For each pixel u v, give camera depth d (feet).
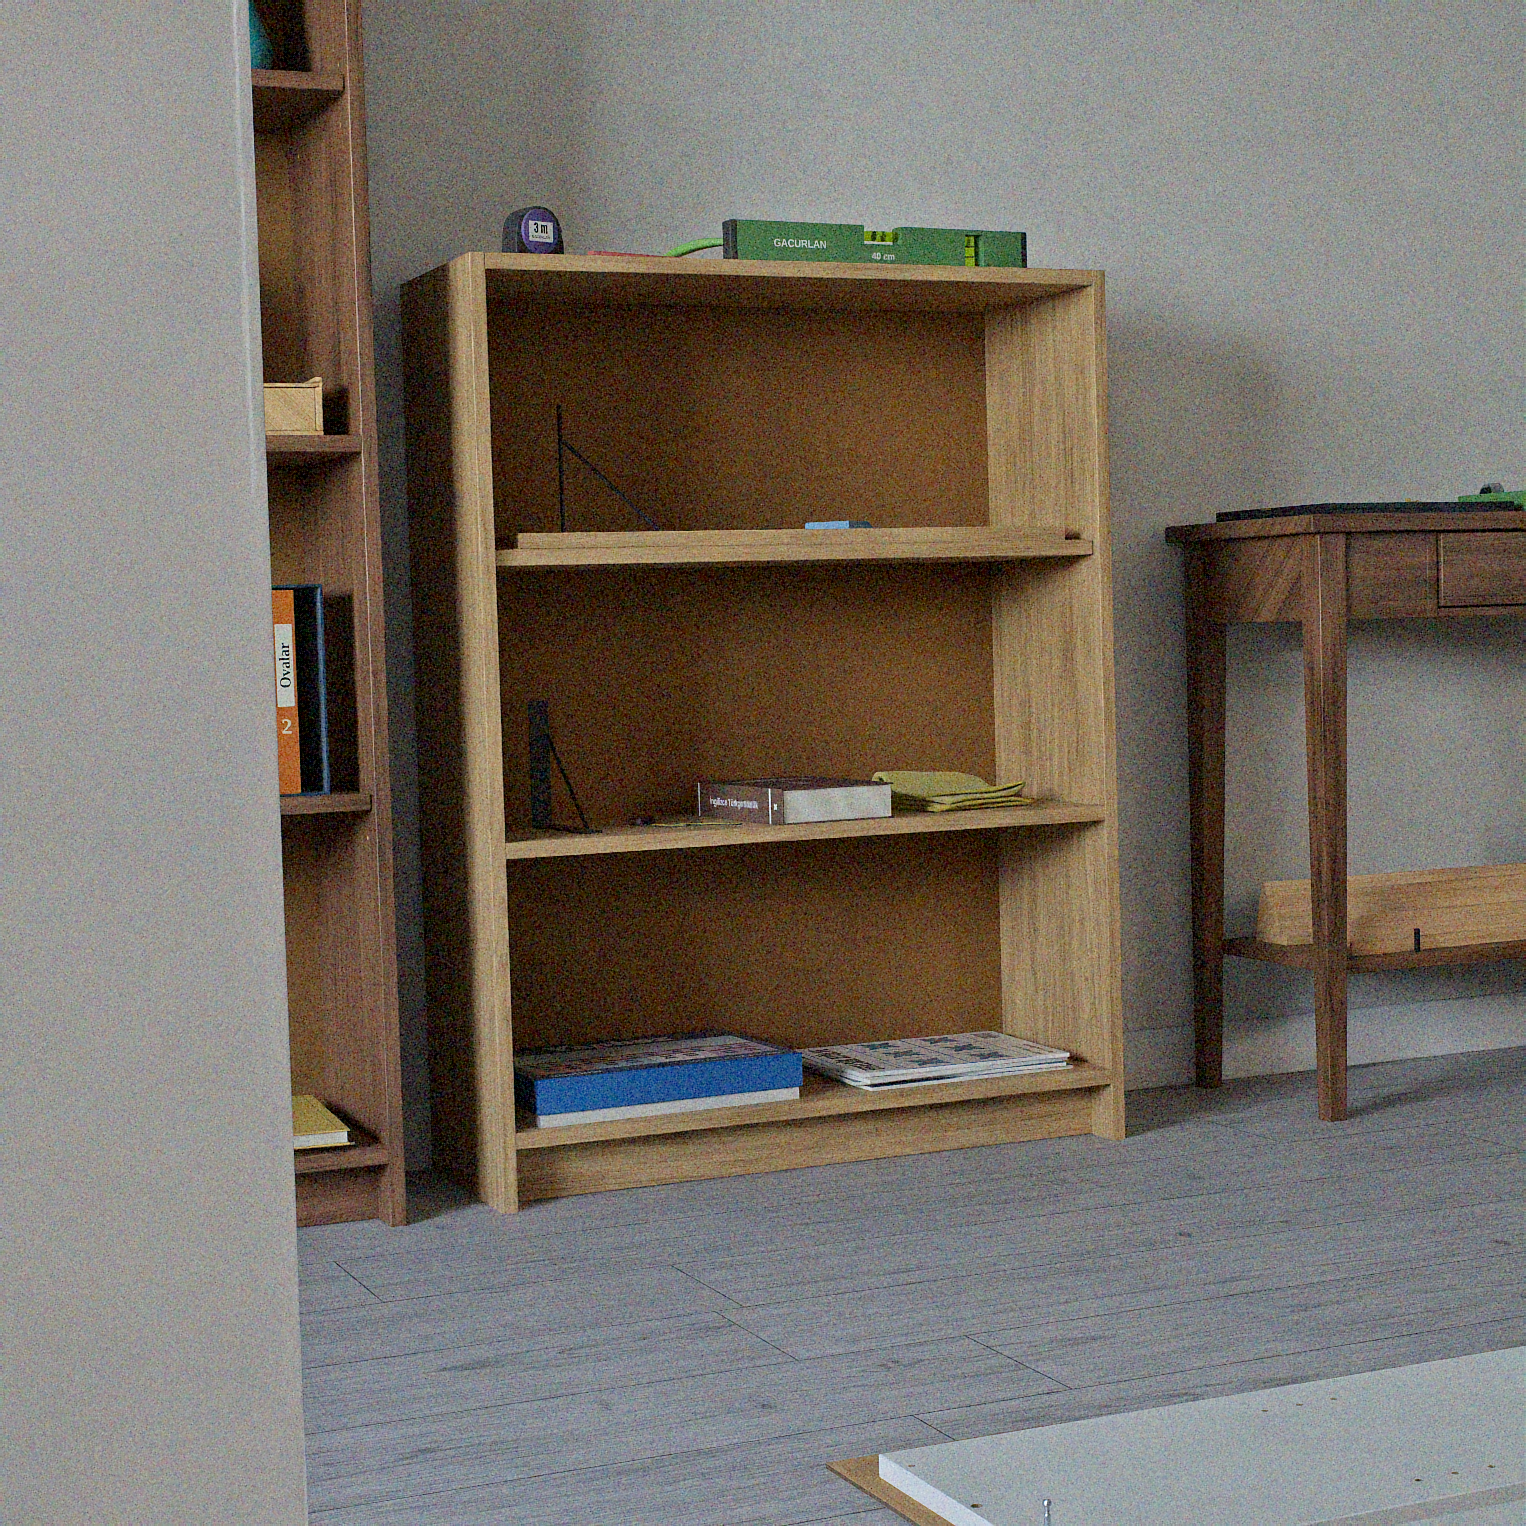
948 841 11.416
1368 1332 7.780
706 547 9.988
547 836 9.930
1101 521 10.617
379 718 9.469
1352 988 12.347
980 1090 10.486
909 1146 10.554
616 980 10.832
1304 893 11.777
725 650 10.974
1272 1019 12.130
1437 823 12.507
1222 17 11.888
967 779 11.024
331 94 9.436
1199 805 11.768
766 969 11.096
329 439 9.363
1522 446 12.629
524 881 10.661
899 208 11.285
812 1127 10.382
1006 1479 6.318
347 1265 8.995
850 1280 8.581
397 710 10.489
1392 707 12.383
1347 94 12.167
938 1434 6.930
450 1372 7.652
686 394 10.866
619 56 10.764
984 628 11.450
